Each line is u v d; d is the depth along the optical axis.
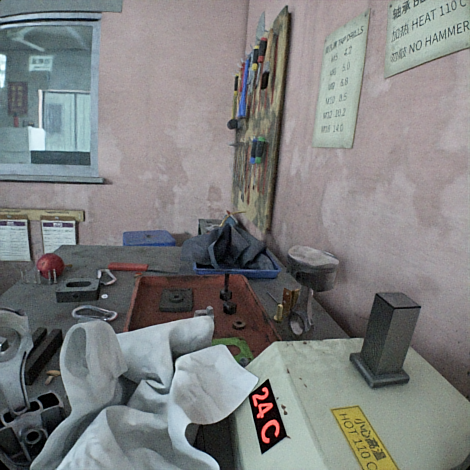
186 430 0.281
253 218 1.297
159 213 1.897
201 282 0.718
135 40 1.599
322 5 0.734
